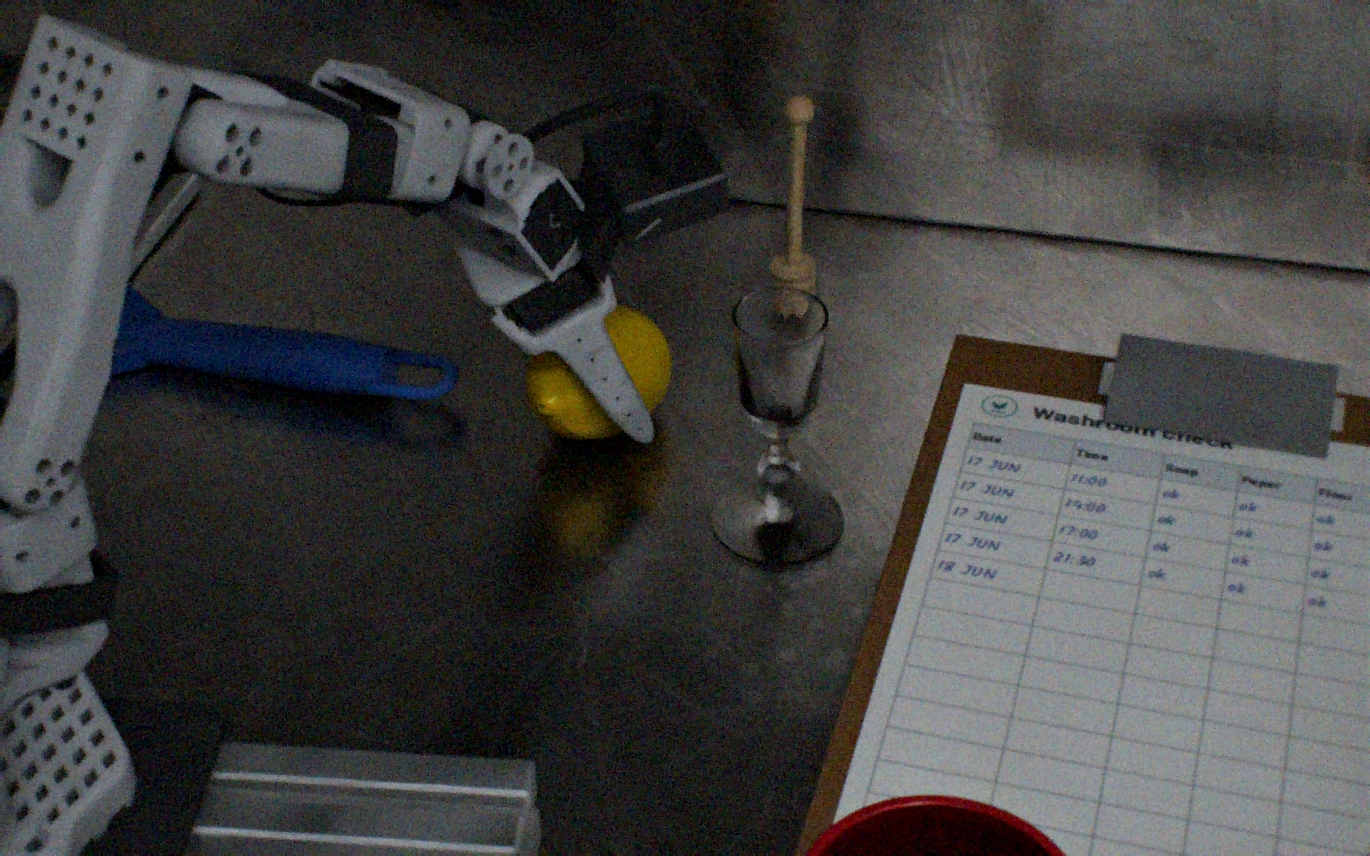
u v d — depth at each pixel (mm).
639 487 943
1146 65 998
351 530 927
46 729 762
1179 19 981
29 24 1121
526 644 876
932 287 1042
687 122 861
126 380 1003
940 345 1010
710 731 840
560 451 961
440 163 801
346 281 1055
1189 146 1019
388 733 842
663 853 797
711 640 875
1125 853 787
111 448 969
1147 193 1040
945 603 882
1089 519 916
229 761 778
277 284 1055
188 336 996
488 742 838
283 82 777
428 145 792
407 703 854
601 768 827
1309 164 1012
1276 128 1004
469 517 931
